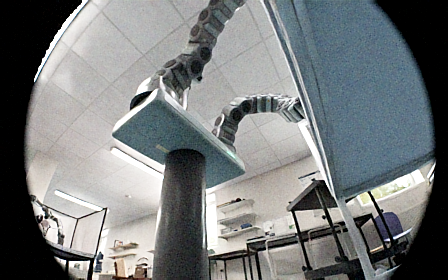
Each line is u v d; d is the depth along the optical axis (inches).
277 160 149.21
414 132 26.28
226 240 146.51
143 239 197.31
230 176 35.45
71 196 161.80
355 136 25.26
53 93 79.74
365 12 12.40
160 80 24.98
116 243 208.92
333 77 17.28
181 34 69.95
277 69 86.62
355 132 24.53
